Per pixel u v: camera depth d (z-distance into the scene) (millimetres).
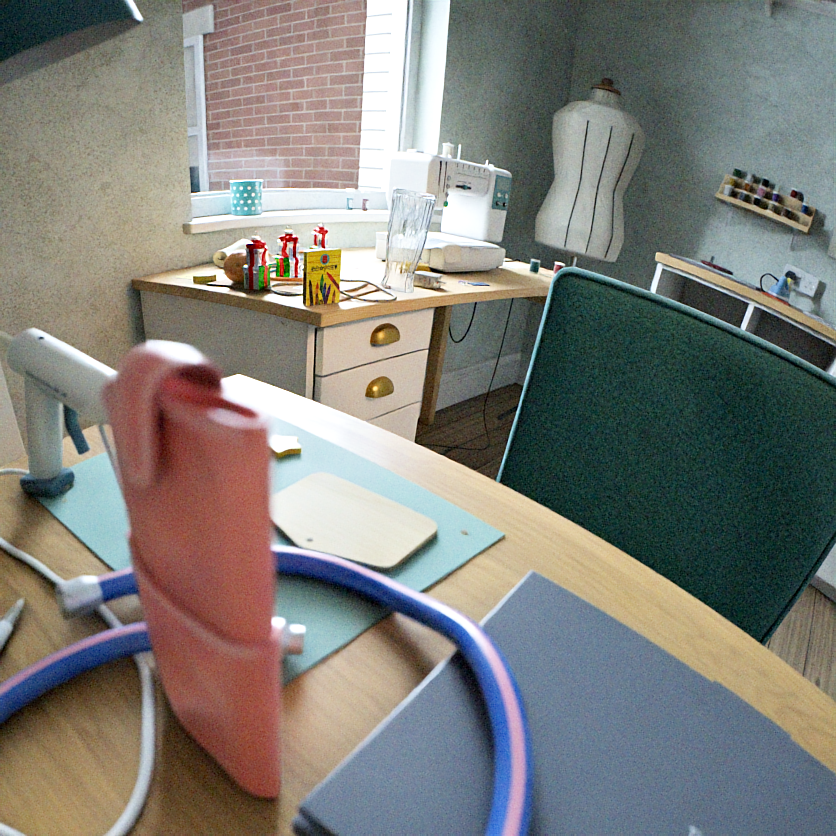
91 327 1052
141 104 734
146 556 188
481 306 1956
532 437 625
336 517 368
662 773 228
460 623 264
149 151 827
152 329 1100
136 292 1063
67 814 240
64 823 237
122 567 344
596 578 347
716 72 872
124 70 655
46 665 272
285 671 290
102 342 1096
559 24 1021
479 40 972
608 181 1280
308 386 907
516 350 2372
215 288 887
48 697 281
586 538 376
